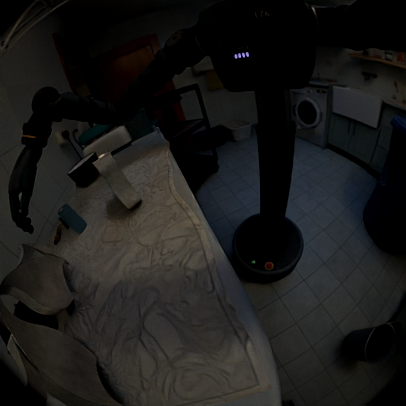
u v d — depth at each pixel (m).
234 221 1.264
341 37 0.087
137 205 0.244
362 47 0.071
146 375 0.065
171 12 1.092
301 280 0.767
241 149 2.143
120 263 0.164
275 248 0.779
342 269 0.696
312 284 0.721
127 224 0.215
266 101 0.383
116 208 0.257
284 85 0.220
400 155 0.378
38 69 0.276
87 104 0.228
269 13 0.117
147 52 1.324
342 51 0.838
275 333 0.588
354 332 0.354
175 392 0.052
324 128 1.498
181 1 0.912
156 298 0.124
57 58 0.429
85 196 0.352
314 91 1.315
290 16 0.109
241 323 0.093
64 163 0.544
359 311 0.450
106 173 0.170
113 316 0.113
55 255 0.158
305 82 0.199
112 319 0.110
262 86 0.240
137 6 0.744
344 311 0.506
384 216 0.577
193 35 0.205
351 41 0.075
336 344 0.384
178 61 0.278
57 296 0.104
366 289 0.517
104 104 0.285
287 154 0.484
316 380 0.265
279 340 0.549
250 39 0.173
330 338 0.431
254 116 2.728
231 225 1.243
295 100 1.692
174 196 0.234
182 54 0.252
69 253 0.199
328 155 1.558
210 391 0.052
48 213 0.367
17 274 0.062
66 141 0.547
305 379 0.301
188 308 0.112
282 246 0.774
